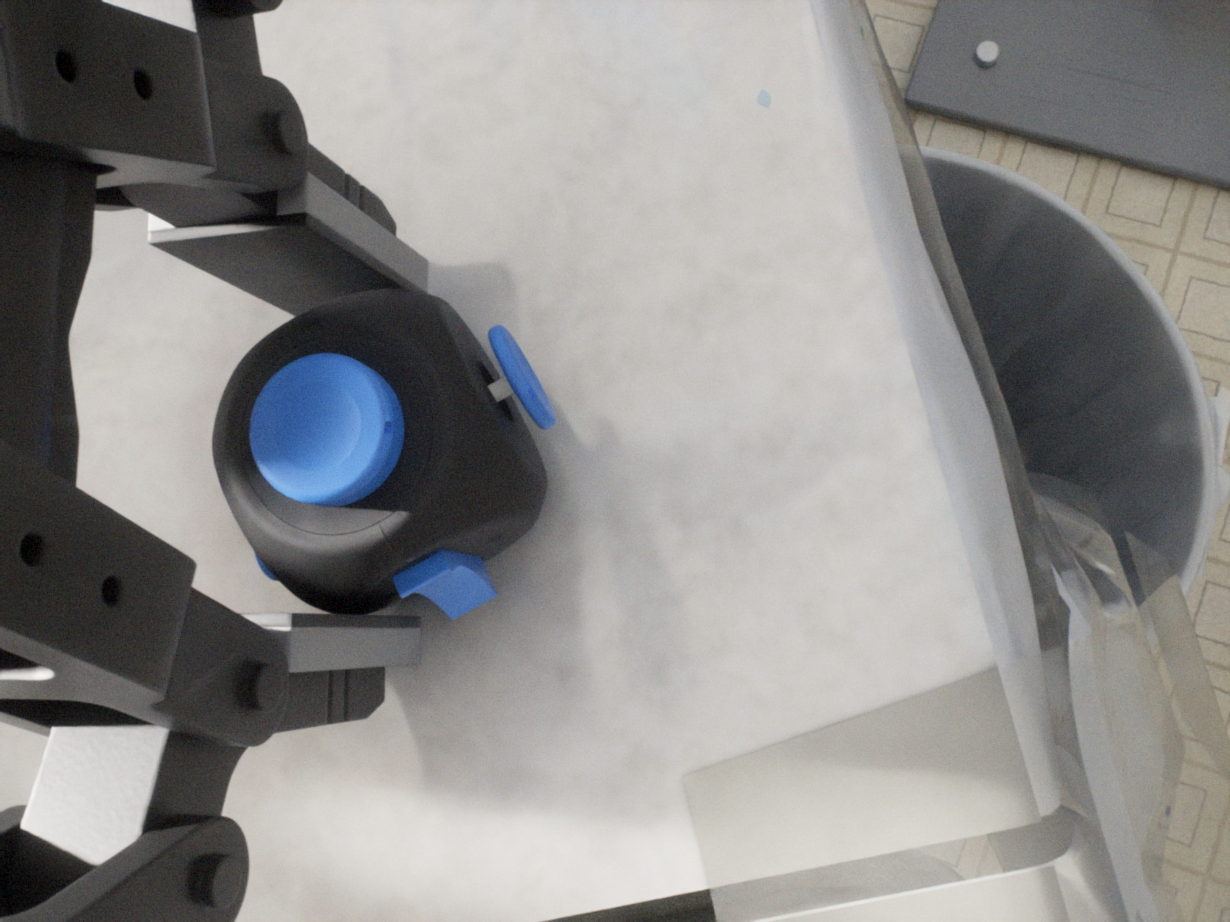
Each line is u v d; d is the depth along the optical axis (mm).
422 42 187
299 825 173
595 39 182
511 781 168
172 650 96
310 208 132
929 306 182
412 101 186
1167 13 869
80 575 85
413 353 139
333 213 137
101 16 90
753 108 176
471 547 151
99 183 108
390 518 137
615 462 172
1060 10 883
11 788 182
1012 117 879
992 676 159
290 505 139
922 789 158
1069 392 698
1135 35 871
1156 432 580
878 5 924
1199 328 848
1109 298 585
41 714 113
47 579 82
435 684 172
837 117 174
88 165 103
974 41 892
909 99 895
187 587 98
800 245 172
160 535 184
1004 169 574
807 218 172
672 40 180
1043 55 881
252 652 115
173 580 96
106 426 188
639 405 173
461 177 183
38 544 82
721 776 163
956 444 172
